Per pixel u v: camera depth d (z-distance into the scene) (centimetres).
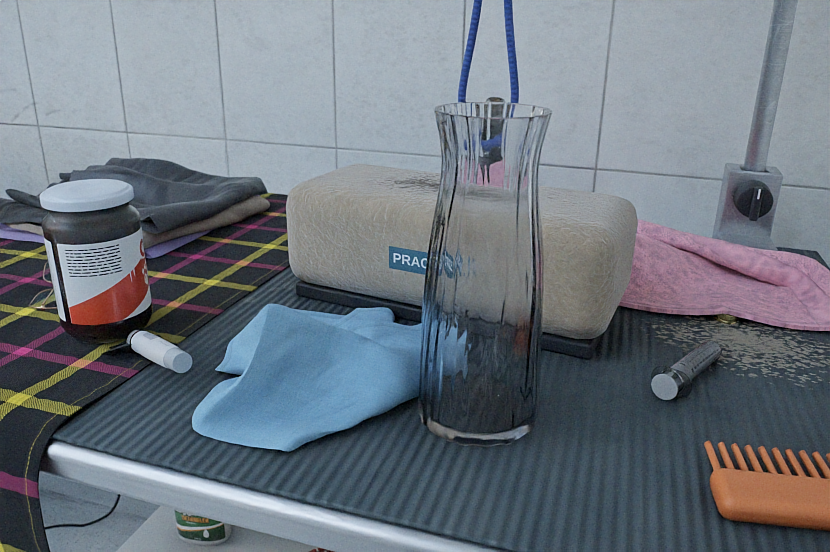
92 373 49.4
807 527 35.1
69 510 151.9
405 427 43.9
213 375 49.7
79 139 120.4
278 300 62.7
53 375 48.9
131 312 53.3
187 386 48.2
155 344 48.6
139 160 94.7
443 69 96.5
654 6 85.5
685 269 67.8
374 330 54.3
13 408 44.4
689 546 34.3
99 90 115.5
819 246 89.3
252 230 81.9
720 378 50.5
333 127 104.7
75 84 116.6
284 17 101.0
